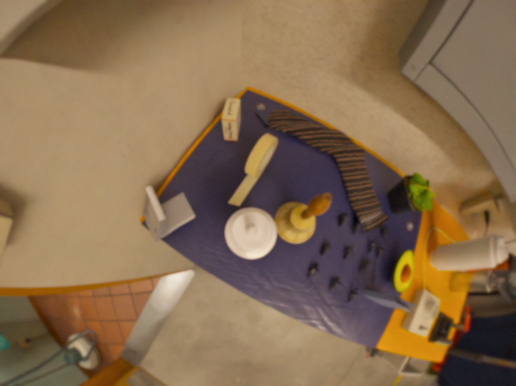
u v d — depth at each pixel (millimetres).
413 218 380
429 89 154
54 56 77
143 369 901
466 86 105
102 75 148
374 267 344
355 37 219
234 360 990
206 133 420
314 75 346
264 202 376
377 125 361
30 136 98
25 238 124
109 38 121
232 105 352
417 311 282
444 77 123
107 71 150
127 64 169
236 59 381
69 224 202
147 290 1101
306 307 319
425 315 272
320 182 394
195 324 1057
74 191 193
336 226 368
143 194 364
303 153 413
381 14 152
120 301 1055
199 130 439
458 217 369
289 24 259
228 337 1042
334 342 1039
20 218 112
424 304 285
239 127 426
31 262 137
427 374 586
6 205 83
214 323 1067
